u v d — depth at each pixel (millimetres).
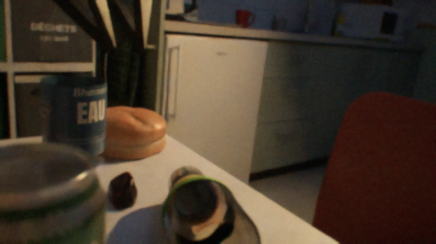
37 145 176
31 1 1332
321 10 2852
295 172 2383
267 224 338
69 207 139
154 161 458
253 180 2177
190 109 1635
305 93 2128
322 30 2927
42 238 130
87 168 161
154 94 1524
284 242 312
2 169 150
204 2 2200
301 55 2012
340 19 2824
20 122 1469
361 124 663
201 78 1622
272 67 1903
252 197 388
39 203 132
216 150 1803
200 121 1689
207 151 1769
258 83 1845
